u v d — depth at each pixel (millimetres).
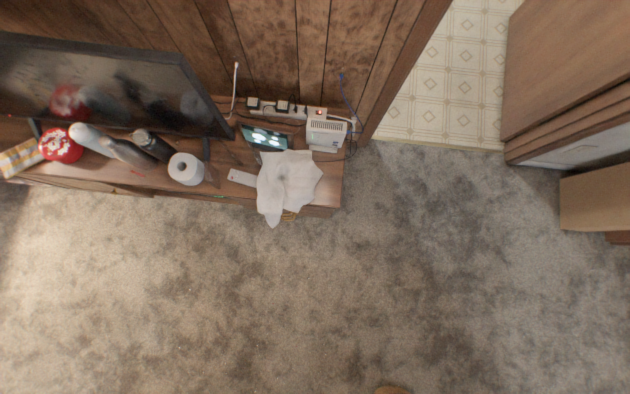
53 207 1890
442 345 1788
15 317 1795
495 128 1990
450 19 2103
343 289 1832
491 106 2012
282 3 857
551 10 1687
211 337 1787
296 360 1771
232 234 1874
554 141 1568
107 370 1756
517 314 1818
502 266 1858
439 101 2014
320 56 1080
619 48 1252
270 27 960
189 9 921
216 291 1824
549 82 1600
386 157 1952
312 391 1747
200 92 862
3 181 1833
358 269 1849
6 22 1103
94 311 1802
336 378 1758
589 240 1884
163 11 942
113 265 1842
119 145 1073
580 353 1789
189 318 1801
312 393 1745
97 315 1799
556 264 1862
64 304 1807
